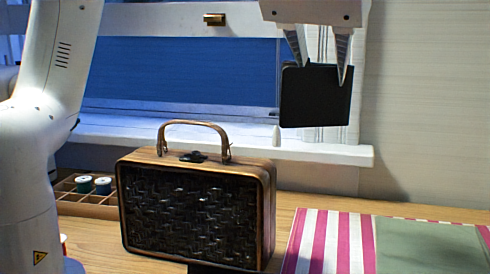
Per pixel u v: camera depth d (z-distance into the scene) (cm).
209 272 50.2
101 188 83.8
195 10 93.5
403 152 86.0
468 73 78.9
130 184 64.7
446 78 80.1
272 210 62.5
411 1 78.0
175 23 95.5
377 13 80.0
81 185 84.8
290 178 92.0
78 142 97.4
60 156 106.3
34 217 43.5
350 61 81.9
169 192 62.9
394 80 82.5
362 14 46.3
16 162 40.8
